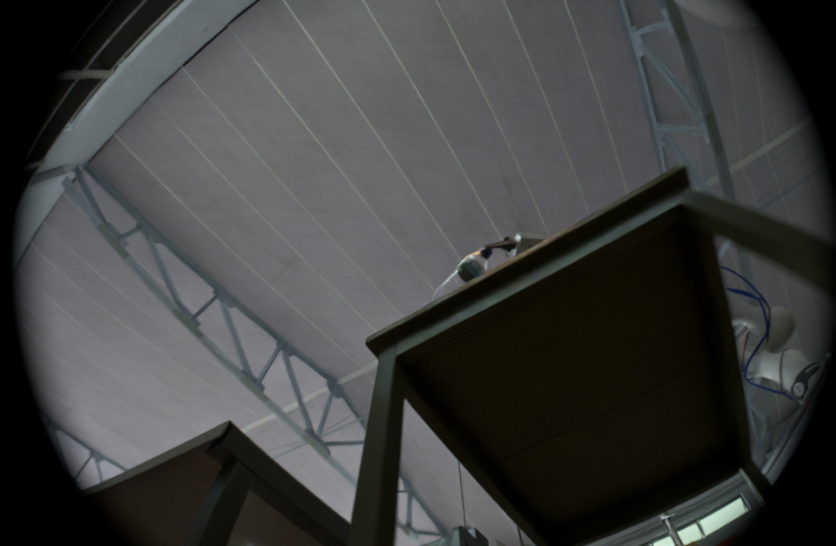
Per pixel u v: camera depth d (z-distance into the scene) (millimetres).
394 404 478
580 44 4180
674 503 736
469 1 3811
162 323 5683
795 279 5605
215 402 6893
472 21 3931
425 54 4073
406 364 566
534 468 737
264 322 5916
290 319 5960
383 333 604
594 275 564
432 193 5045
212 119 4136
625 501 798
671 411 684
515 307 528
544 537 788
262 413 7235
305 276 5534
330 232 5180
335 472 7428
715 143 3786
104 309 5377
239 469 542
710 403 680
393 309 6120
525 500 781
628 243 491
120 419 6929
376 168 4751
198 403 6864
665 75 3949
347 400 7002
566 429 693
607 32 4128
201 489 654
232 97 4039
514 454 719
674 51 4314
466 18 3907
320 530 625
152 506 689
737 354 571
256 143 4373
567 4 3916
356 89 4192
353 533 322
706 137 3904
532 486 761
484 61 4189
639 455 733
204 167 4435
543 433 696
